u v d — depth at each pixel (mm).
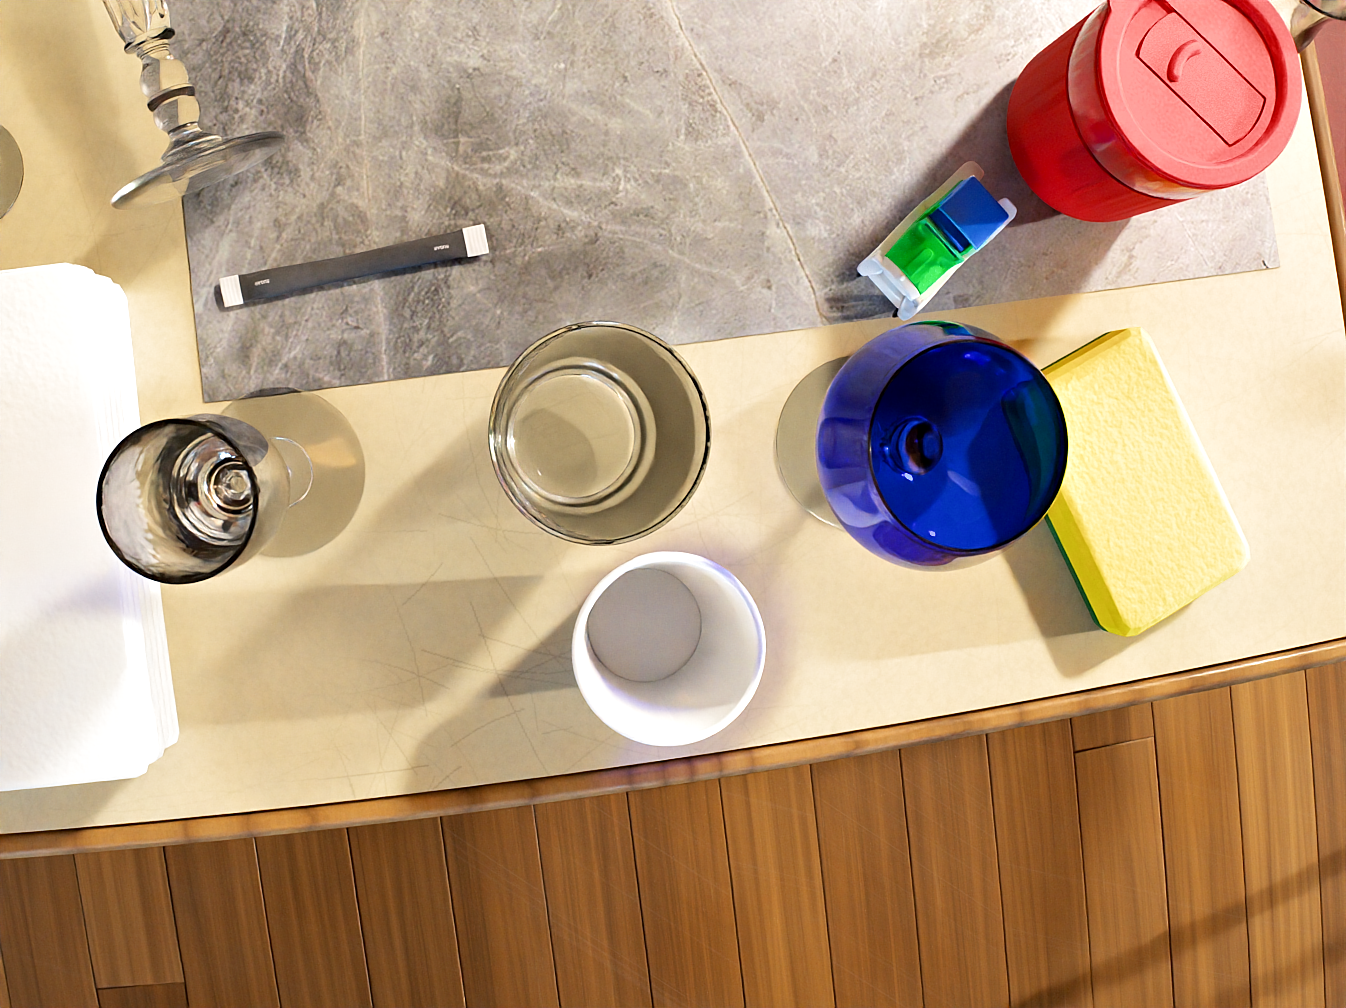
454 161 666
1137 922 1406
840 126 674
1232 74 560
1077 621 663
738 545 660
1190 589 635
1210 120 558
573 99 670
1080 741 1416
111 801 641
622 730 566
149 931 1370
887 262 644
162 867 1375
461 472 657
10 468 573
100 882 1372
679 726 580
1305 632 666
